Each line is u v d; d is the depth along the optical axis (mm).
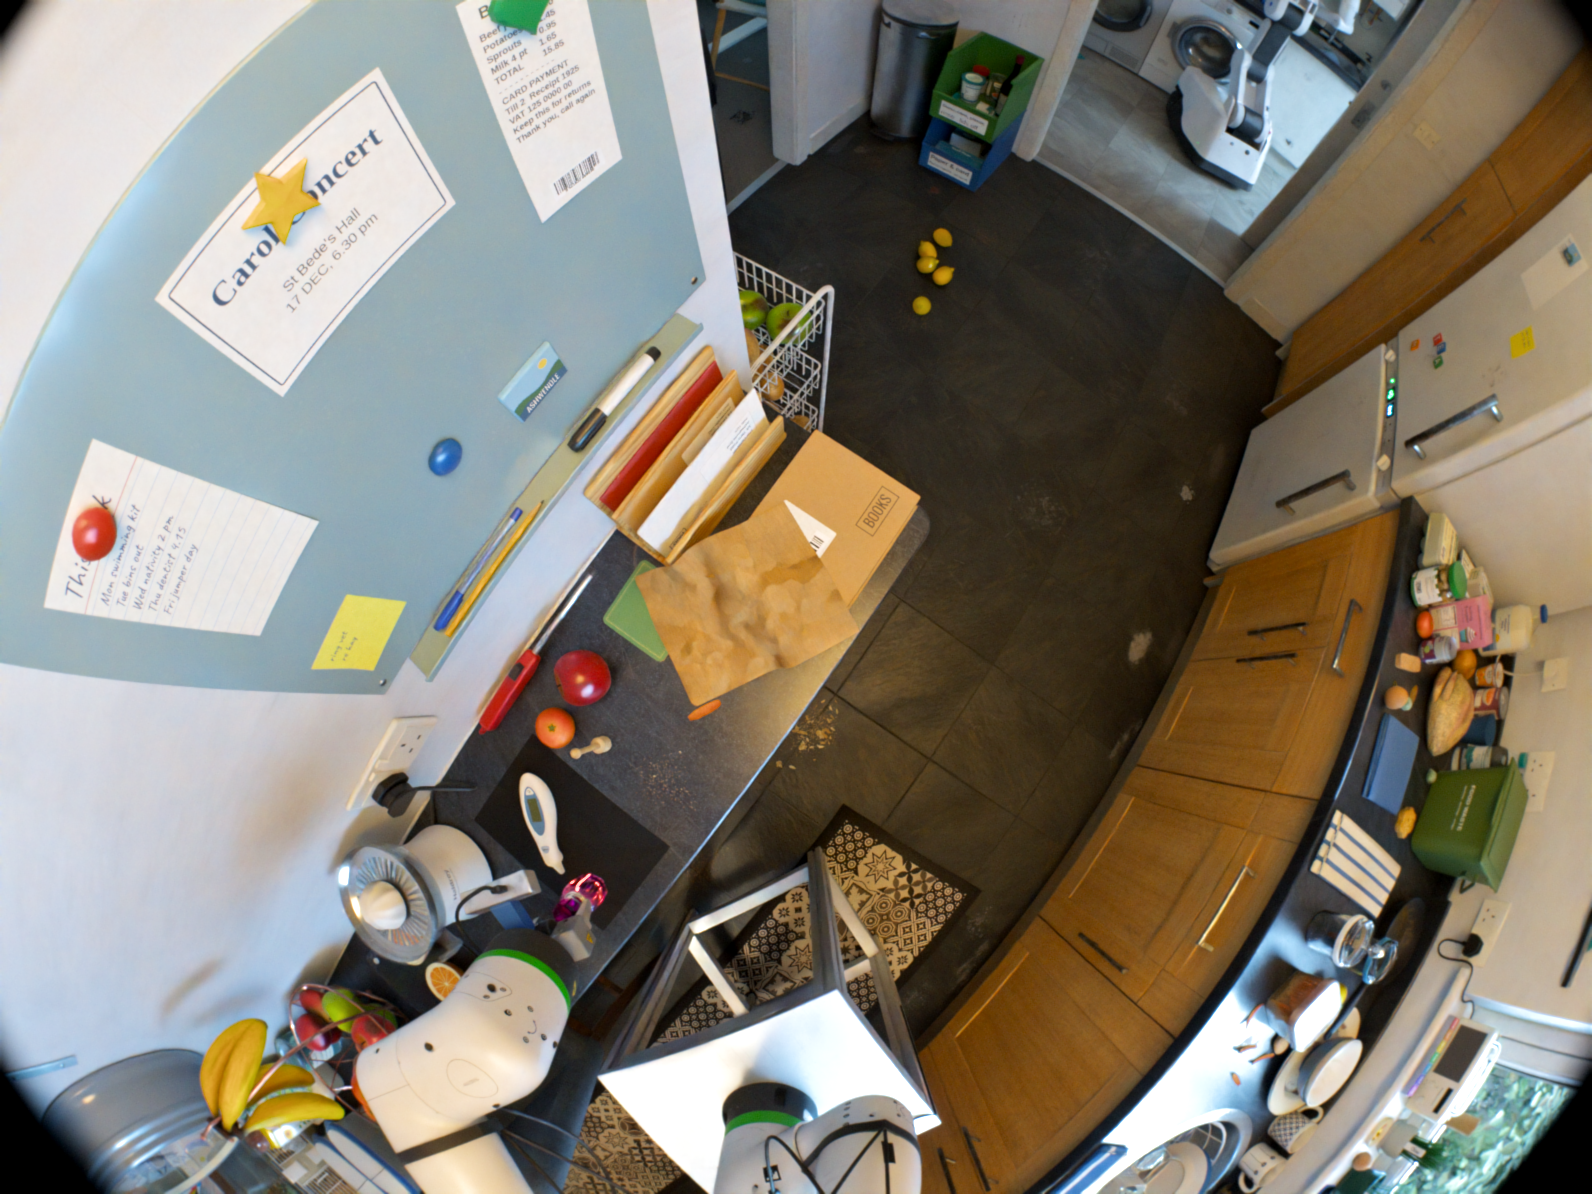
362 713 458
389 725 511
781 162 2014
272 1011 446
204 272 145
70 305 82
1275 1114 488
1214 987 619
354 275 229
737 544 696
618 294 455
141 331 127
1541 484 438
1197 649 1433
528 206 308
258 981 400
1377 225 1095
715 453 685
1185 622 1620
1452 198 704
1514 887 342
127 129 66
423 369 320
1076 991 941
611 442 624
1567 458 349
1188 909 838
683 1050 670
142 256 108
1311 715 843
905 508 720
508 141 257
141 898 202
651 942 1430
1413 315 956
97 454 126
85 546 128
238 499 229
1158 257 1938
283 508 267
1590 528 334
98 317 100
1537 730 468
